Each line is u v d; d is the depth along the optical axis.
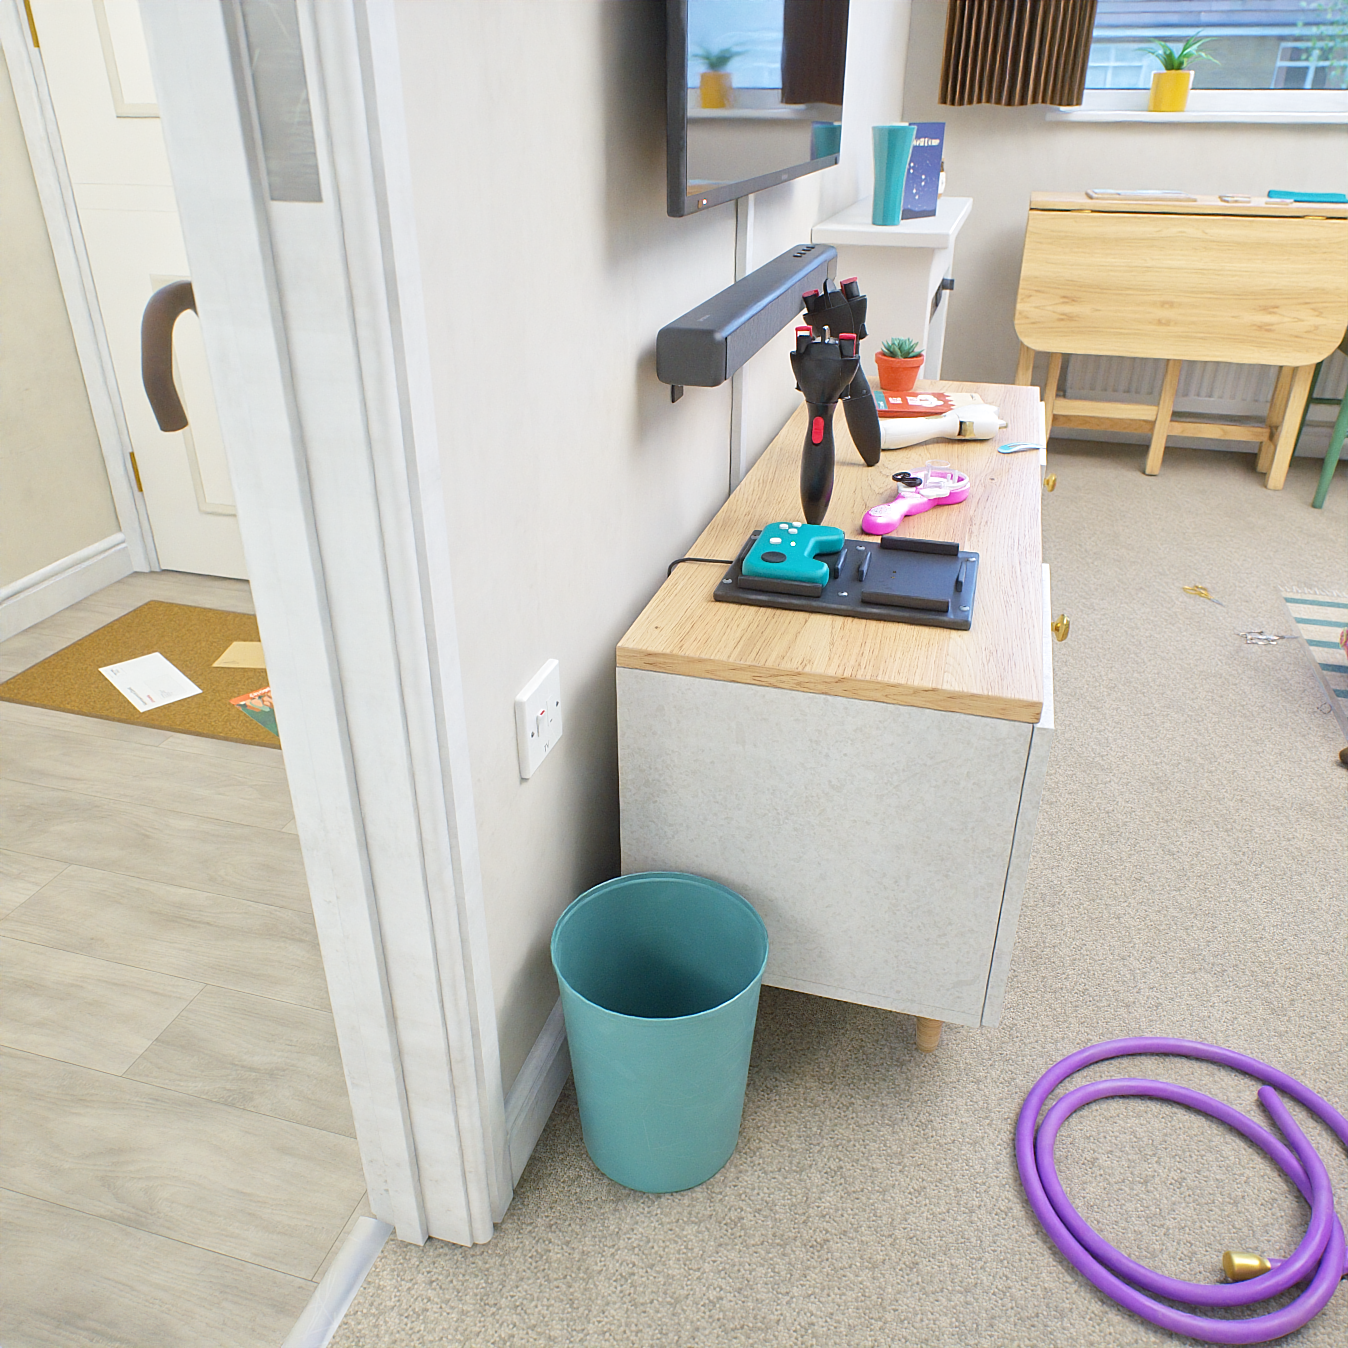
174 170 0.649
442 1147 0.995
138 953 1.413
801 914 1.169
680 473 1.416
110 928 1.456
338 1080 1.233
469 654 0.878
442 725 0.815
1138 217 2.834
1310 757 1.845
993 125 3.242
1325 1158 1.147
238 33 0.596
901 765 1.054
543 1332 0.982
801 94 1.466
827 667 1.042
